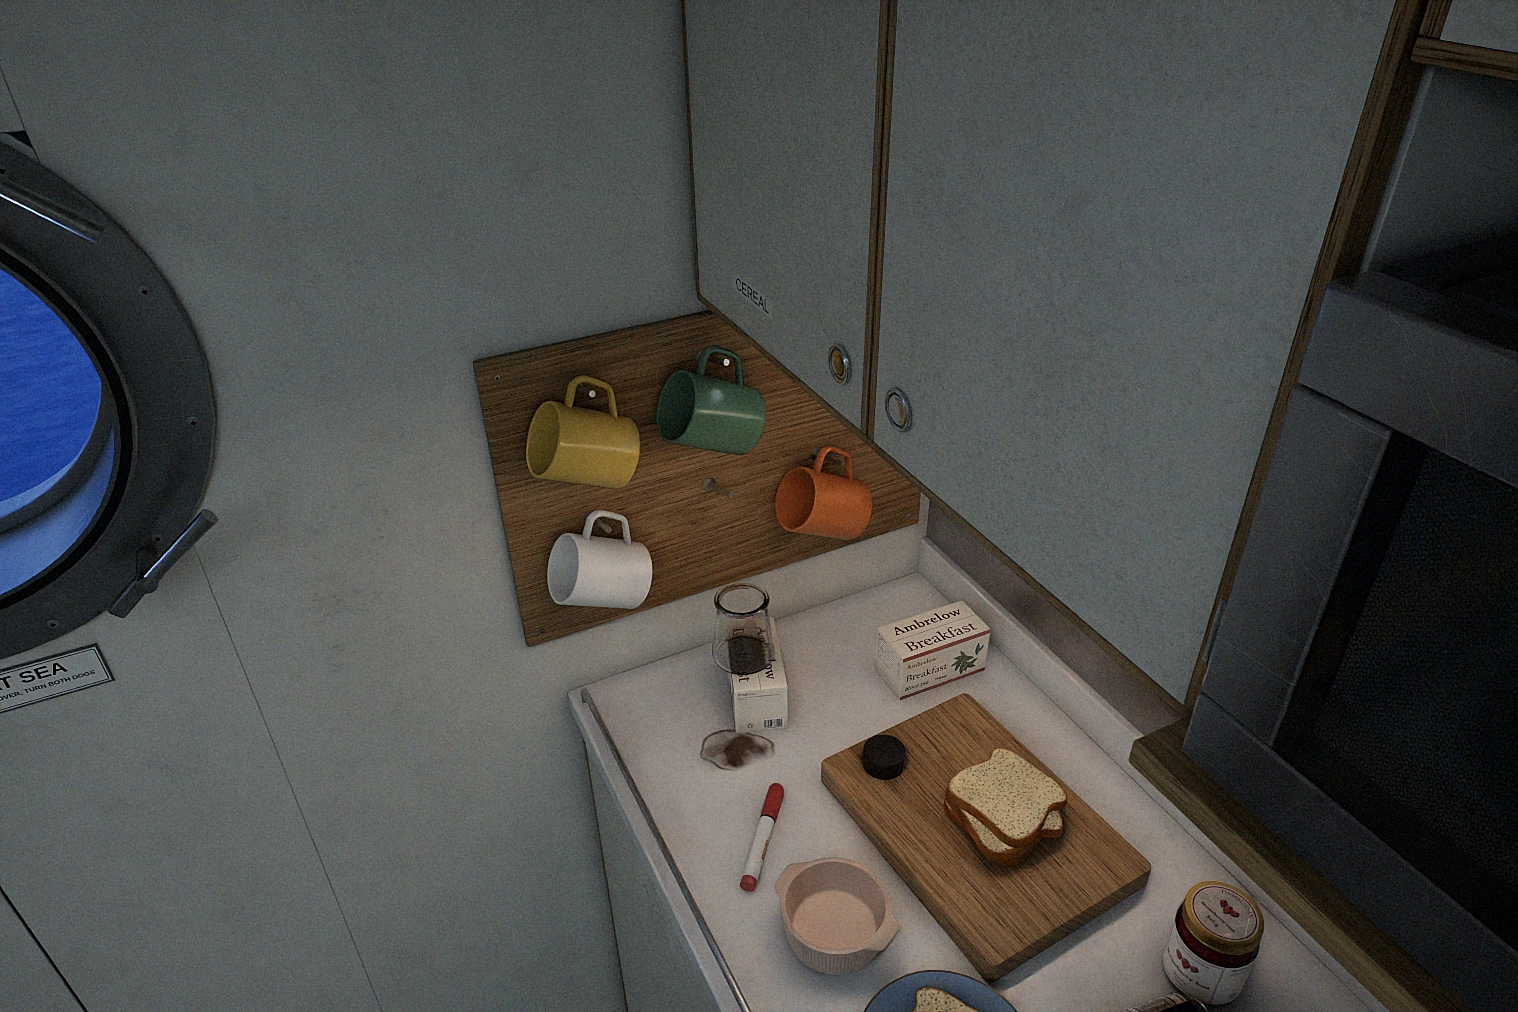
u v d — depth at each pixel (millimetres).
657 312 1119
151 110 823
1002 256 635
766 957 1021
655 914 1234
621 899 1461
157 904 1217
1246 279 479
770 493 1305
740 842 1135
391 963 1449
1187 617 573
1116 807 1164
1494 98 425
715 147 976
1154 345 542
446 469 1100
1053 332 611
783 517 1298
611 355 1104
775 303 948
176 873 1207
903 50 671
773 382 1219
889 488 1397
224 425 973
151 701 1082
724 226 1006
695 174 1037
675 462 1214
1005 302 644
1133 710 1178
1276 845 506
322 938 1365
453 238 981
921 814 1125
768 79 846
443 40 892
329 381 996
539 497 1153
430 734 1273
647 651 1367
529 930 1548
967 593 1417
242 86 843
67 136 807
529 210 1000
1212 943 921
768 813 1144
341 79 872
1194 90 478
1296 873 493
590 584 1144
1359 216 428
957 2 611
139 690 1070
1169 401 543
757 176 912
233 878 1248
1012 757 1137
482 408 1070
